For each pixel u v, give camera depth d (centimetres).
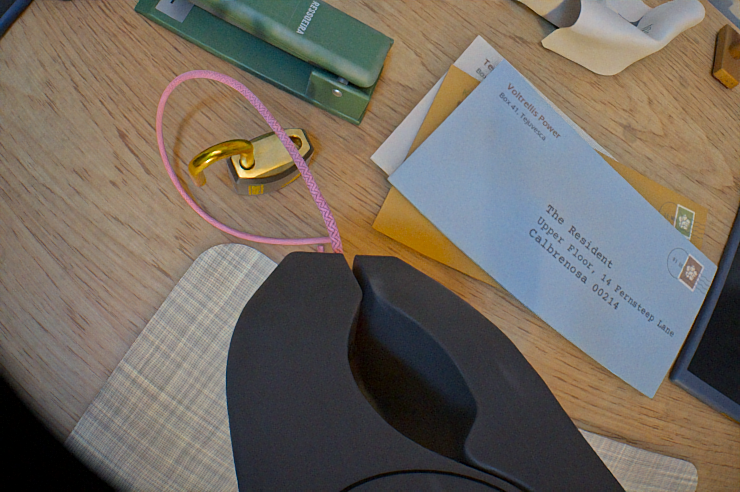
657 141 35.4
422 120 29.0
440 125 28.8
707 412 25.2
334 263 12.6
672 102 38.0
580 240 28.5
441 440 8.8
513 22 35.9
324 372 7.8
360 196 26.1
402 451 6.3
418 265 25.3
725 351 27.3
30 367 13.7
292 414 6.5
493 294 25.8
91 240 19.0
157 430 15.2
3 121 19.3
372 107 28.9
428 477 5.8
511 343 10.0
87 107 22.1
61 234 18.3
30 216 17.9
